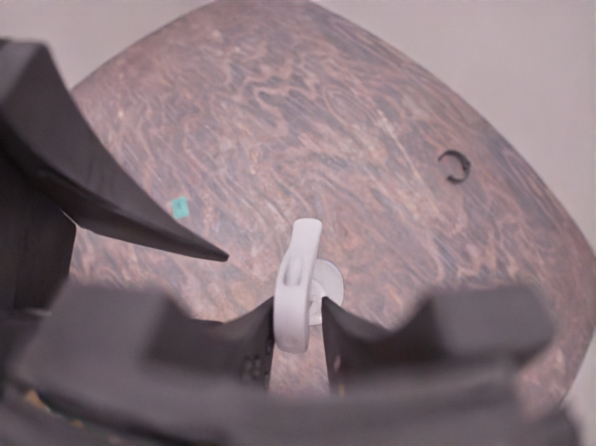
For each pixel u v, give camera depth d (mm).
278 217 477
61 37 436
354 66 604
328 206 486
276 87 569
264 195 488
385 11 572
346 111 555
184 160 505
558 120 410
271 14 670
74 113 54
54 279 87
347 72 595
